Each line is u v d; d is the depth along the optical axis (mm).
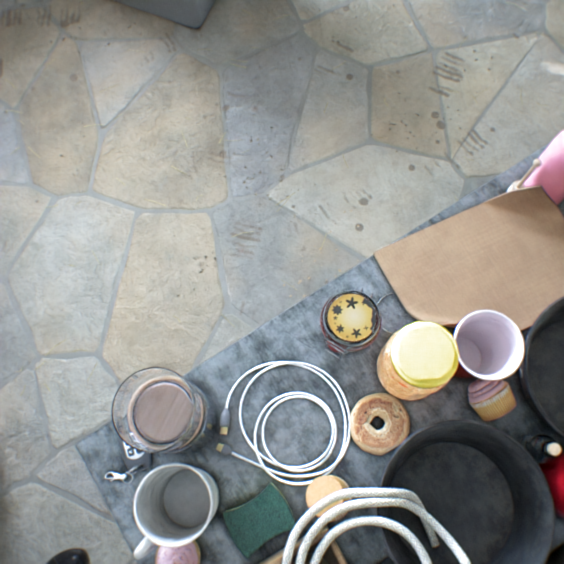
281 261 1838
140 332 1792
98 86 2020
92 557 1631
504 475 889
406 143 1930
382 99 1975
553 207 973
